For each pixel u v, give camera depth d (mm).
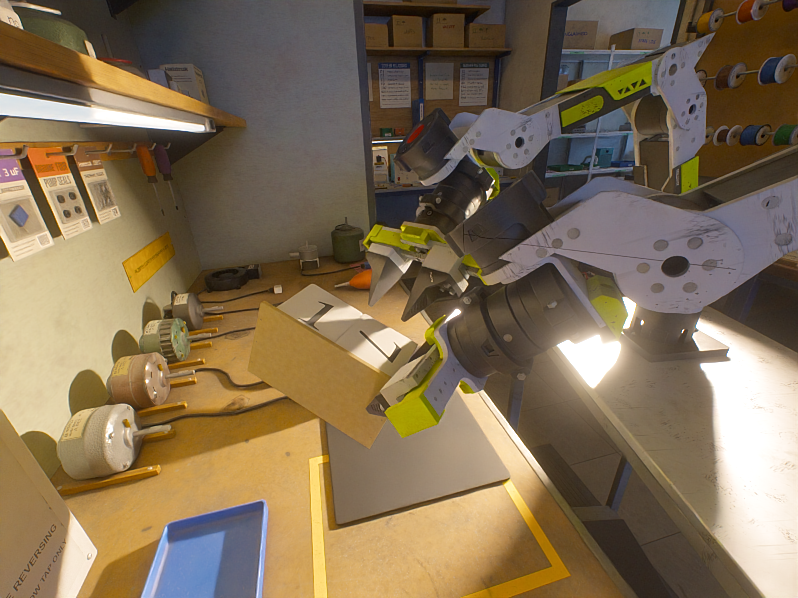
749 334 658
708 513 360
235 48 1045
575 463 1457
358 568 365
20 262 490
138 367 566
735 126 1582
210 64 1045
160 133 985
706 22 1613
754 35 1559
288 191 1240
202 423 565
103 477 468
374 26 2874
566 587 343
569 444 1546
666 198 211
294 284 1094
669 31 3741
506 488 440
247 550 383
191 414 577
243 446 519
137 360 576
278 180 1218
